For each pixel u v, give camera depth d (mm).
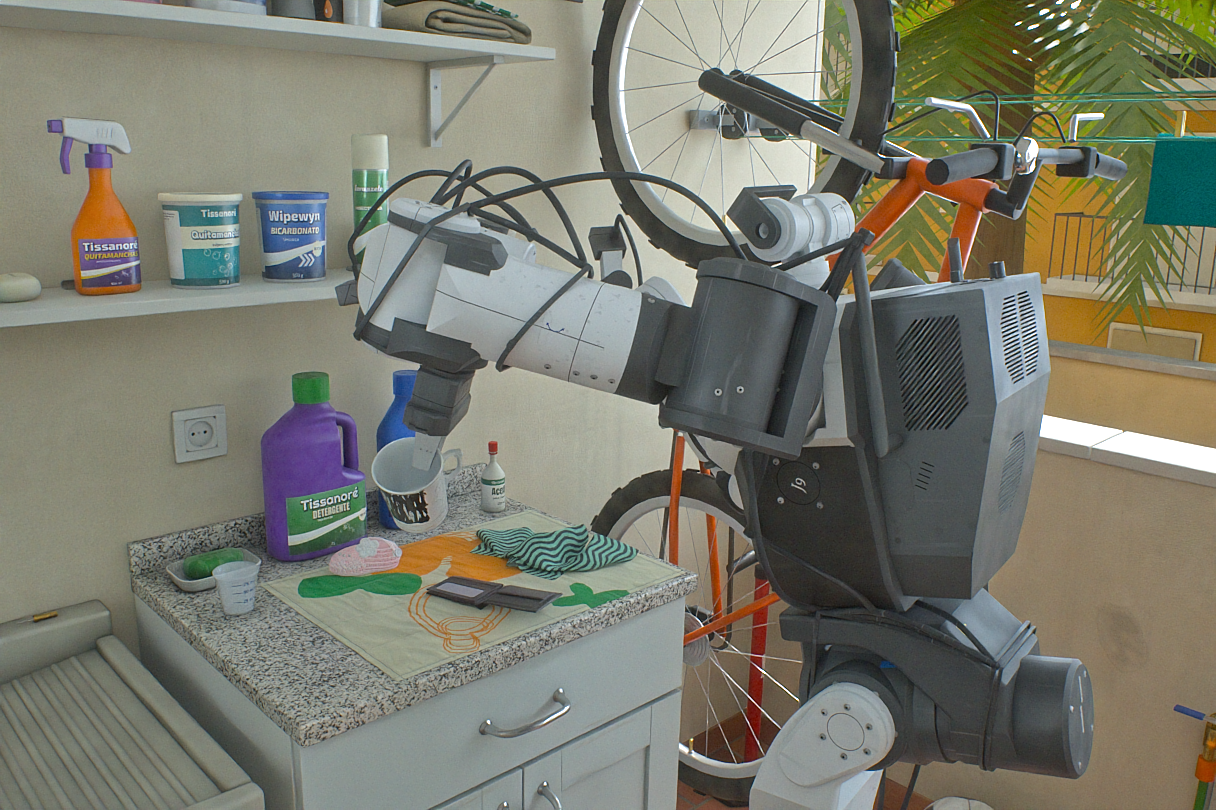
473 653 1288
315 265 1465
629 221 2099
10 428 1358
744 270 820
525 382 1983
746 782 1890
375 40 1402
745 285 822
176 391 1509
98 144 1264
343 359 1696
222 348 1547
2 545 1376
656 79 2079
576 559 1558
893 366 902
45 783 1139
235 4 1328
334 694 1180
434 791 1289
